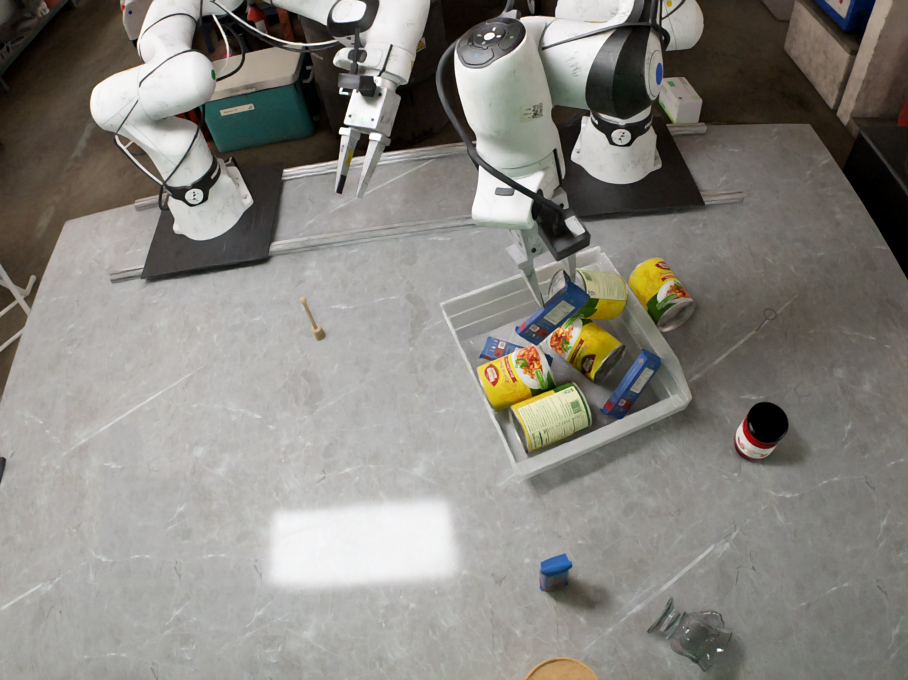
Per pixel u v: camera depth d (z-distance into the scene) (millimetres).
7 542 867
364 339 1052
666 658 719
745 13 3079
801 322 993
